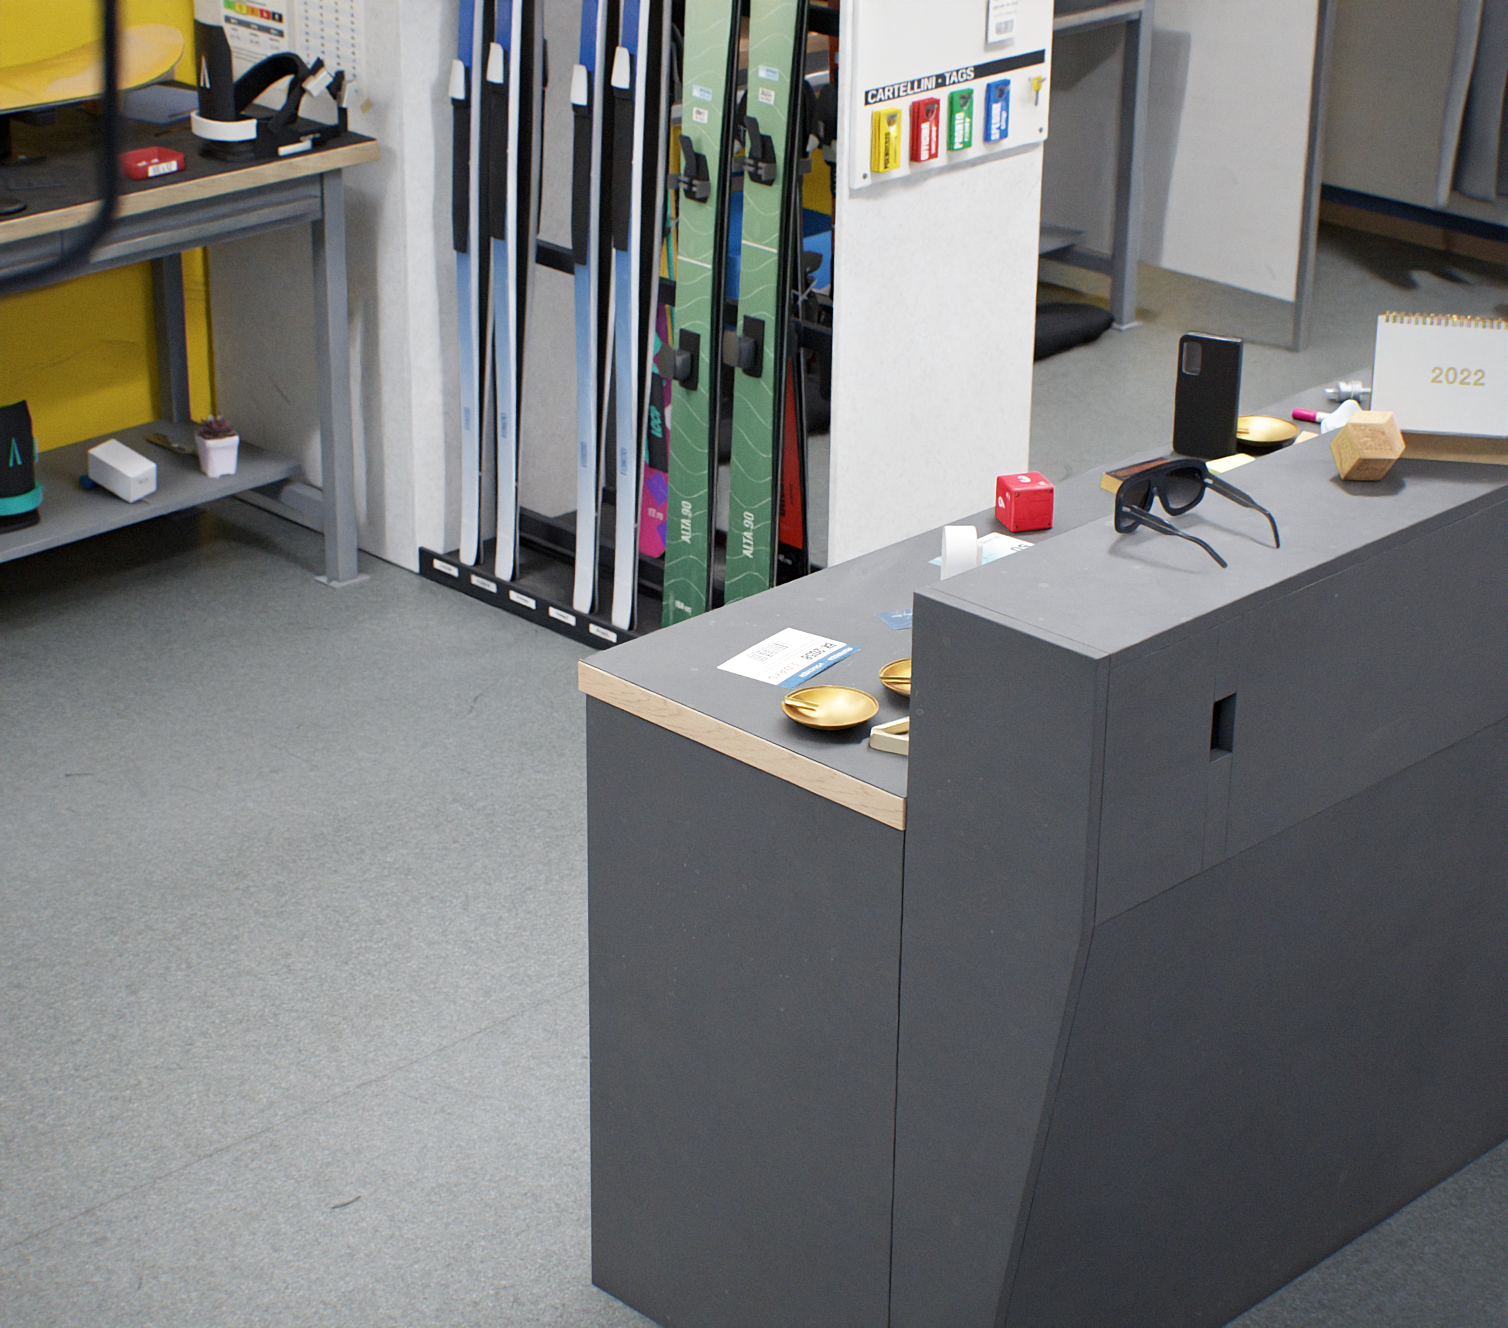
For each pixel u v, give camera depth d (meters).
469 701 5.893
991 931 3.508
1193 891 3.548
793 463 6.115
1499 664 3.877
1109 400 7.464
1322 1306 4.192
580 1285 4.216
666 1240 4.077
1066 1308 3.794
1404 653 3.714
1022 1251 3.646
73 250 1.026
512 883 5.243
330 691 5.927
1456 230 8.564
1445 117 7.998
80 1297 4.181
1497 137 8.069
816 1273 3.882
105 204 1.023
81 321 6.511
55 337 6.478
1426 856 3.943
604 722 3.883
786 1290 3.932
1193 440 4.542
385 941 5.060
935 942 3.575
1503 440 3.822
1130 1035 3.596
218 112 5.878
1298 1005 3.874
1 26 6.188
